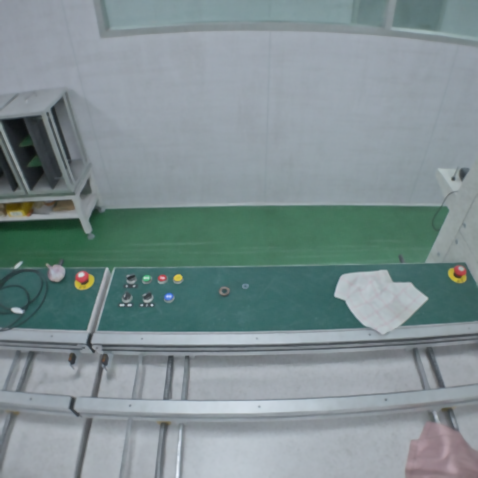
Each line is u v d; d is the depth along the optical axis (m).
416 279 1.066
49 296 1.027
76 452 0.821
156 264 2.343
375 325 0.943
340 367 0.993
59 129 2.230
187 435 0.863
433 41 1.893
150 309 0.998
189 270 1.100
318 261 2.354
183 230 2.571
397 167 2.540
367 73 2.056
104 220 2.658
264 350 0.947
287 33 1.898
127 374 0.979
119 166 2.510
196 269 1.102
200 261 2.360
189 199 2.735
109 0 3.195
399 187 2.668
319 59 2.003
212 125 2.308
